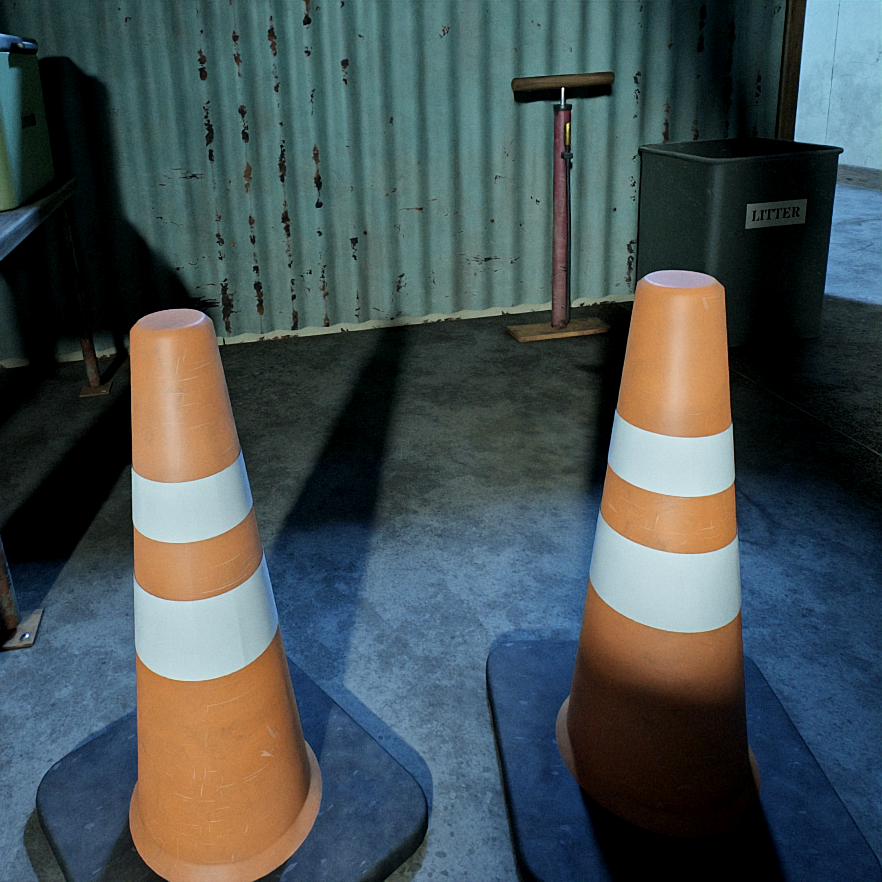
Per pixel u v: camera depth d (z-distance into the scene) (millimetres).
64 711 803
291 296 1802
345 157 1742
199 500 560
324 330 1855
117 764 712
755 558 967
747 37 1814
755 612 877
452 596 935
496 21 1727
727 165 1512
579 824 629
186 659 577
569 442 1277
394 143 1763
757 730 703
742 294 1586
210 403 559
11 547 1091
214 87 1673
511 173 1803
